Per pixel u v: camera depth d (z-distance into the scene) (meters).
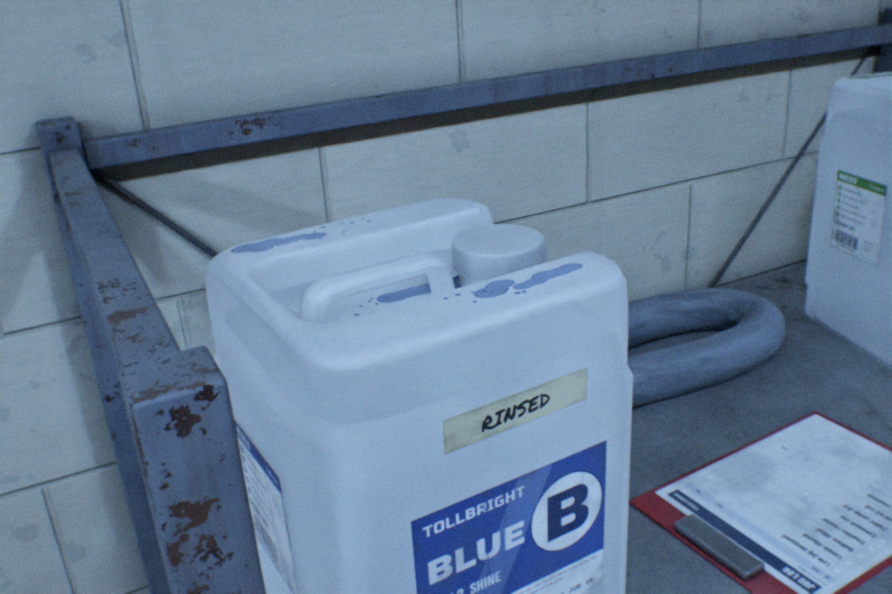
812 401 1.141
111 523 1.119
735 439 1.071
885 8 1.451
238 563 0.393
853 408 1.119
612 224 1.343
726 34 1.324
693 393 1.178
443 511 0.574
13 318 0.980
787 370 1.220
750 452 1.036
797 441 1.051
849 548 0.871
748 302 1.289
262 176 1.061
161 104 0.979
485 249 0.678
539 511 0.624
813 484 0.971
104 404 1.012
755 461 1.018
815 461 1.011
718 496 0.962
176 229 1.024
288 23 1.015
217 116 1.013
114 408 1.018
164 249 1.035
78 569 1.118
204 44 0.979
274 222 1.088
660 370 1.129
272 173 1.066
